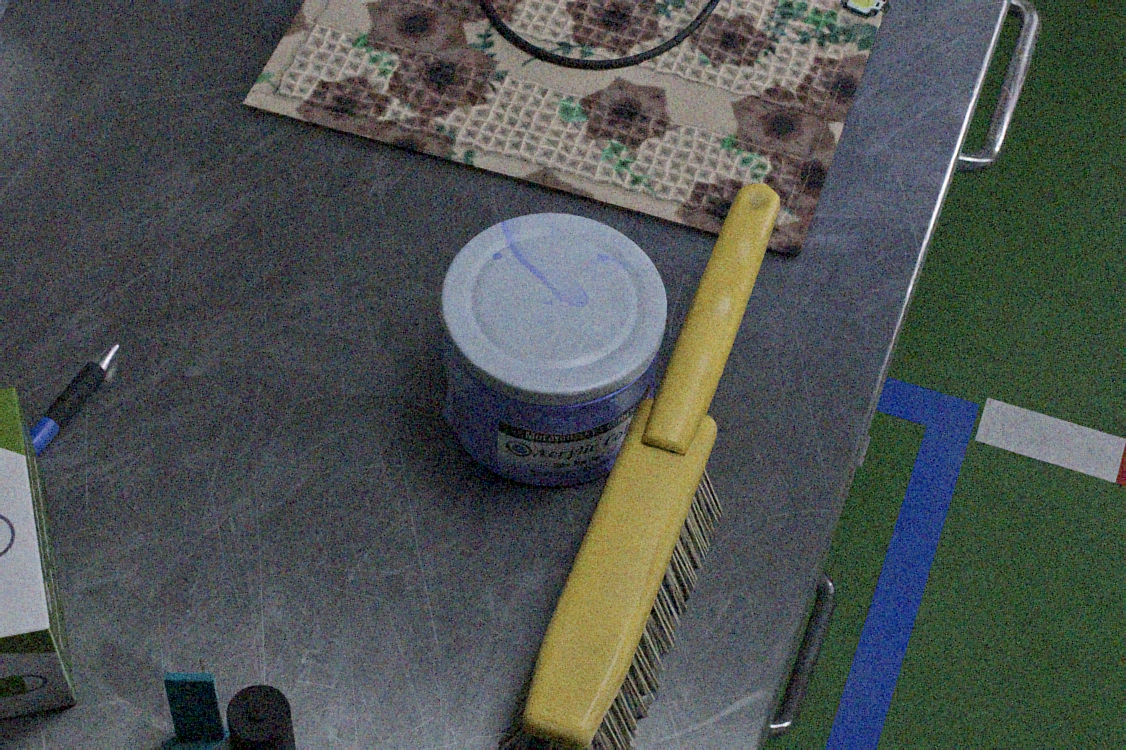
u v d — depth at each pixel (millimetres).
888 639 1981
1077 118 2330
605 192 1117
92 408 1039
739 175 1125
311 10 1179
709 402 977
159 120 1138
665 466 957
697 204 1114
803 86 1160
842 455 1037
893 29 1188
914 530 2045
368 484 1021
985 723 1939
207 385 1048
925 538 2041
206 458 1026
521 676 969
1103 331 2178
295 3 1186
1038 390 2137
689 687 968
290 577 993
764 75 1163
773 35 1179
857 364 1066
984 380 2141
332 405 1044
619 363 968
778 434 1043
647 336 977
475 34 1173
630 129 1140
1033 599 2009
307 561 997
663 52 1168
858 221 1115
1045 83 2356
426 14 1180
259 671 966
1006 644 1983
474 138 1134
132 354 1057
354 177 1121
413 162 1127
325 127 1136
